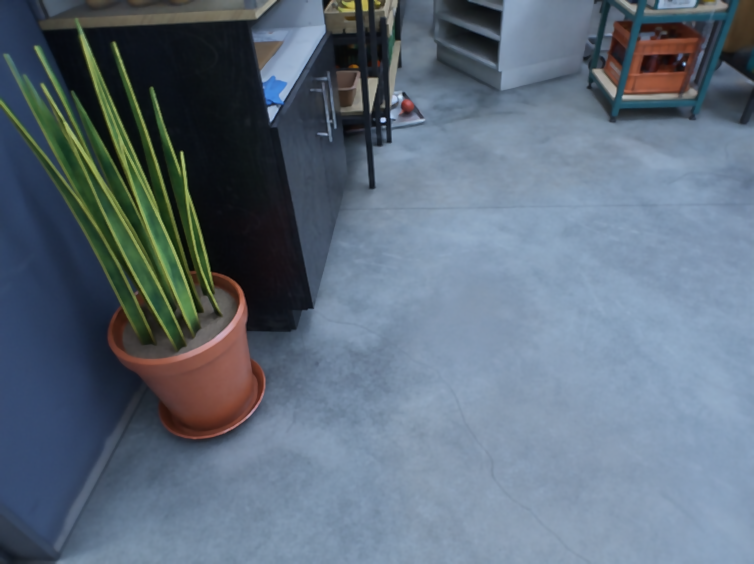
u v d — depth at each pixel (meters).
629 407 1.225
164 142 0.975
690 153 2.191
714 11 2.166
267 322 1.478
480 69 3.018
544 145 2.337
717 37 2.221
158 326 1.127
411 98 2.903
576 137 2.380
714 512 1.023
